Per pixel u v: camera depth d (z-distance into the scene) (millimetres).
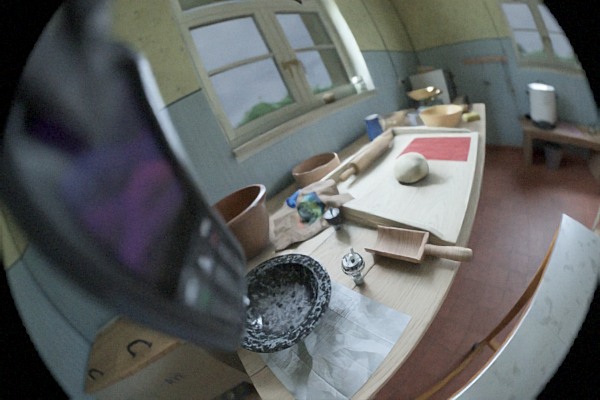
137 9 337
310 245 493
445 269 258
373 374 172
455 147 539
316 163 967
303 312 318
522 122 927
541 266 152
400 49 1511
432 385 411
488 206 1063
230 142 903
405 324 218
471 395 58
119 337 344
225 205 644
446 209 347
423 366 524
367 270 348
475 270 776
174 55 550
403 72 1547
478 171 405
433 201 390
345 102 1085
